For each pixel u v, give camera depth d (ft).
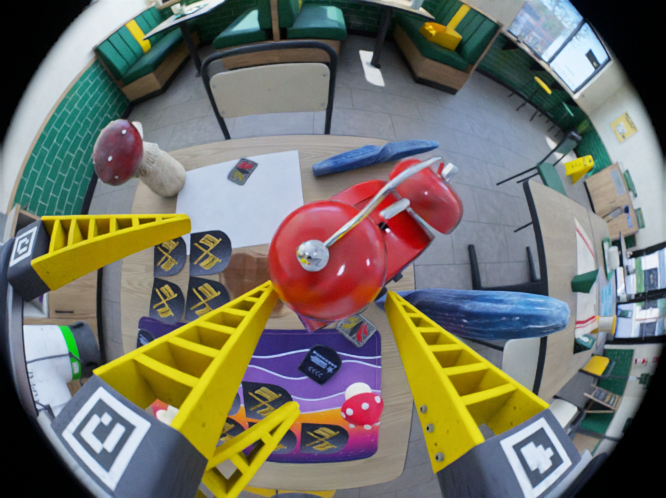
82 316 2.037
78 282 2.059
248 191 1.097
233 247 1.029
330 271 0.233
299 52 3.945
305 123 4.118
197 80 4.351
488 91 5.633
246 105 1.608
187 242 1.009
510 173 4.540
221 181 1.097
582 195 5.470
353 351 0.972
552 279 1.195
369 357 0.972
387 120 4.350
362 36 5.519
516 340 2.048
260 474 0.745
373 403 0.736
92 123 2.450
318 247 0.221
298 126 4.086
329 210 0.250
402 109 4.509
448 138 4.458
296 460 0.798
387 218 0.281
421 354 0.186
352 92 4.487
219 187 1.088
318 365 0.936
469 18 2.438
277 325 0.974
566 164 5.345
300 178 1.137
